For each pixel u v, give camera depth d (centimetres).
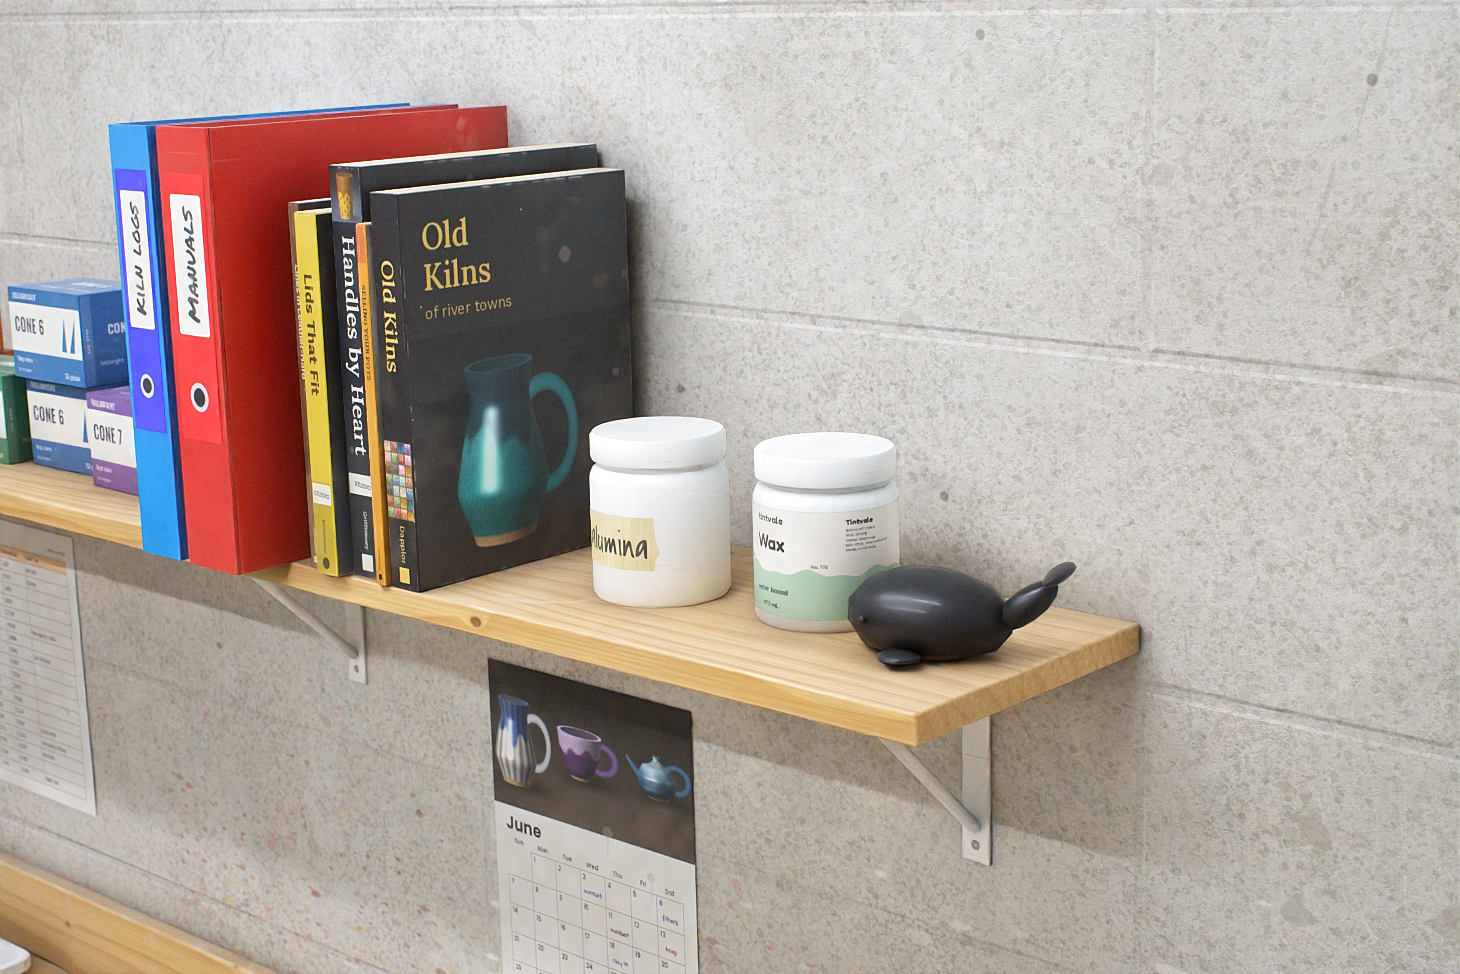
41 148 207.1
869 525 134.0
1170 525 133.2
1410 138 119.0
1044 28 132.9
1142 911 139.4
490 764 179.4
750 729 159.3
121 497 176.2
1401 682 124.9
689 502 140.2
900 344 144.3
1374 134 120.3
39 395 187.0
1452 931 125.5
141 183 151.0
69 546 215.8
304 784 197.0
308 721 194.9
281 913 202.9
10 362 194.7
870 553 134.4
